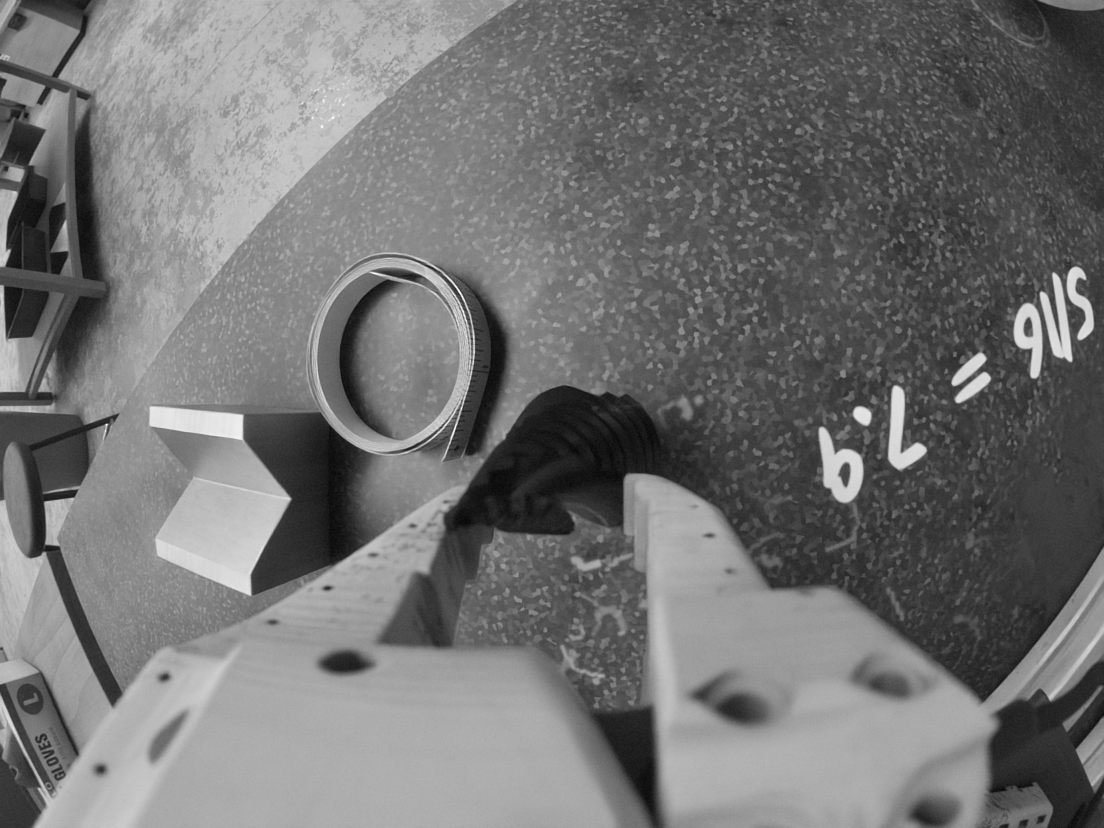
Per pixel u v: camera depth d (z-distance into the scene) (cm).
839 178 13.9
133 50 178.4
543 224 16.7
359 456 18.8
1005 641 11.9
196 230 146.7
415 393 18.1
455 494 9.2
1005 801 7.6
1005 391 12.3
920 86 12.6
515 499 7.3
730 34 14.6
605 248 16.1
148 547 23.5
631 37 15.7
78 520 26.7
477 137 17.4
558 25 16.4
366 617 5.4
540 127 16.7
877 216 13.6
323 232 19.3
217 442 15.5
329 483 19.2
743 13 14.4
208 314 21.4
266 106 138.5
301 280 19.6
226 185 142.6
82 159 186.6
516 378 17.0
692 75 15.1
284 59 137.3
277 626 5.1
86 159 184.4
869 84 13.3
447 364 17.7
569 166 16.4
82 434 170.4
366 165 18.7
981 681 12.1
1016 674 11.1
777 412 14.7
